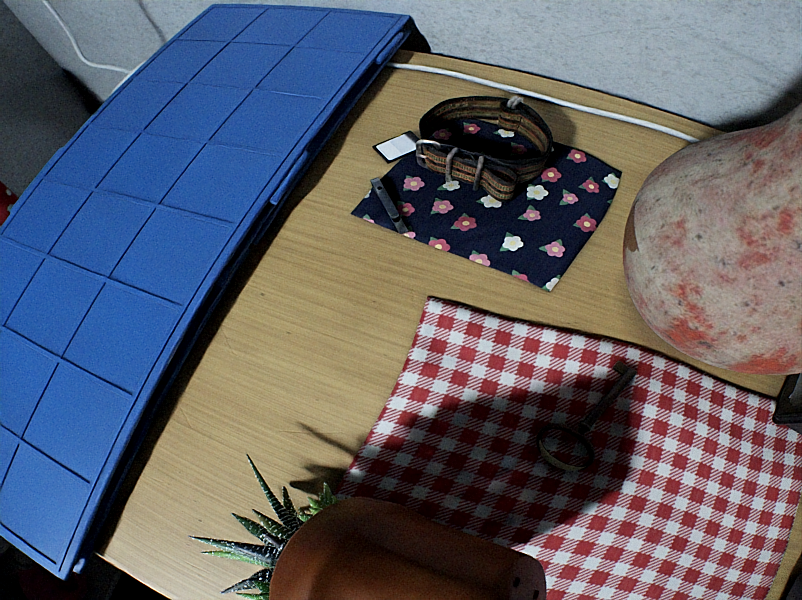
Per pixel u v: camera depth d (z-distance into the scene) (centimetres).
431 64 36.1
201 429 25.2
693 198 15.9
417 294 27.7
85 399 24.0
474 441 24.1
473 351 25.9
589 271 27.6
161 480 24.0
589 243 28.4
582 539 21.3
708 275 15.4
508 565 13.7
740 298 14.7
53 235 28.8
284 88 32.3
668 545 20.7
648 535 21.0
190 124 31.6
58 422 23.5
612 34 30.0
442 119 31.5
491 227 29.0
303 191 31.3
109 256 27.6
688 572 20.0
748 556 19.8
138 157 30.8
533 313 26.8
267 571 18.9
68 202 29.9
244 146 30.0
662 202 17.3
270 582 15.2
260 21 36.6
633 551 20.8
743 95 29.7
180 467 24.3
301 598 14.2
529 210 29.5
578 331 26.2
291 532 18.5
